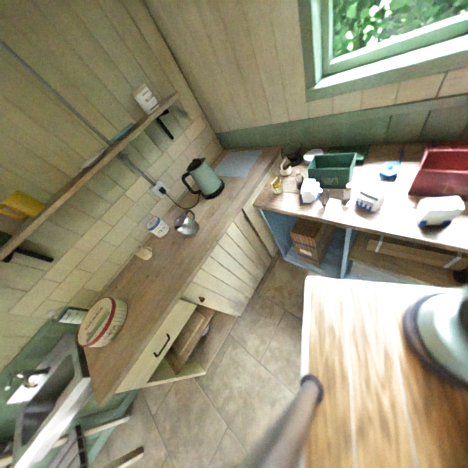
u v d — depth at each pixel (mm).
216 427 1166
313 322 436
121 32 815
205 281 955
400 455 284
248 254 1218
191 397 1330
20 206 656
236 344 1396
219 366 1363
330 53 703
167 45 983
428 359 300
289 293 1433
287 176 962
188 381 1402
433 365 295
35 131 713
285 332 1294
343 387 353
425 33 546
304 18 605
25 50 642
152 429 1329
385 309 390
